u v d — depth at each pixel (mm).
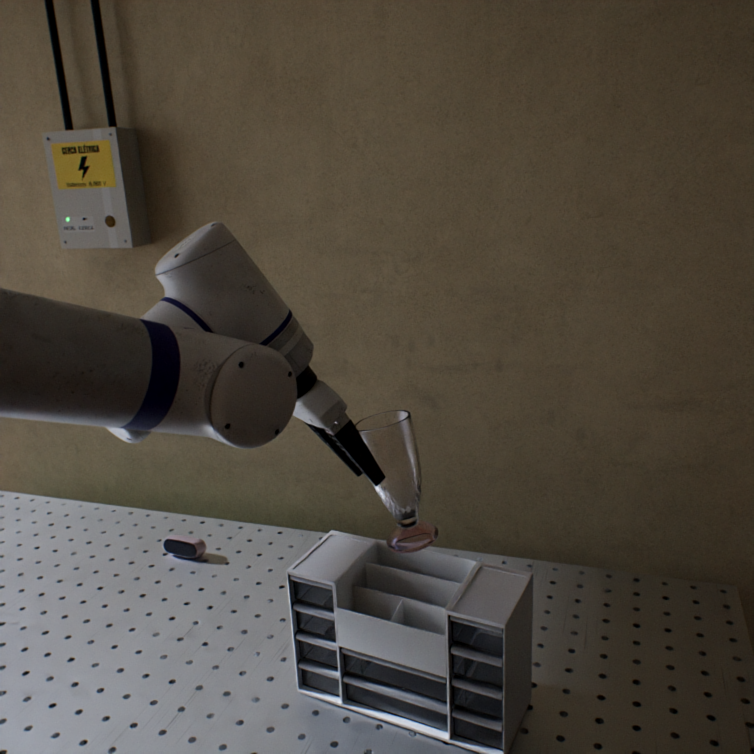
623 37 1276
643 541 1532
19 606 1410
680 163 1305
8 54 1679
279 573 1482
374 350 1601
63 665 1232
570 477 1542
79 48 1617
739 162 1275
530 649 1068
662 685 1120
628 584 1387
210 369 636
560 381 1489
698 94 1265
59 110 1679
